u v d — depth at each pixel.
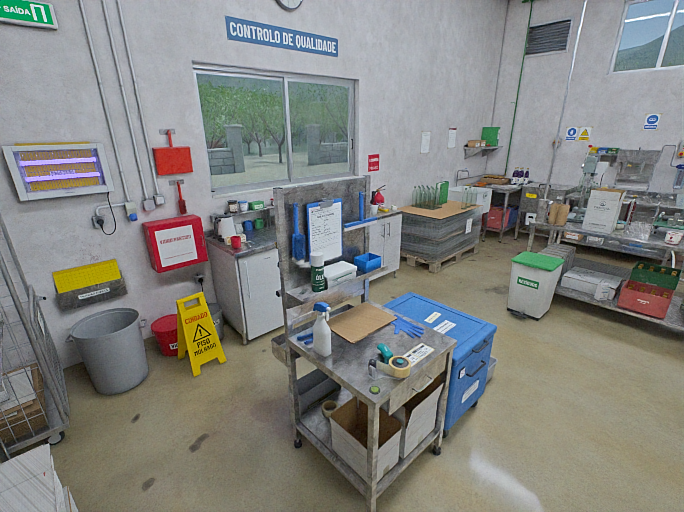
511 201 6.357
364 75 3.963
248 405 2.432
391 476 1.716
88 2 2.241
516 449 2.077
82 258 2.580
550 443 2.113
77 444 2.146
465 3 4.867
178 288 3.134
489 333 2.095
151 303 3.006
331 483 1.891
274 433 2.206
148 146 2.664
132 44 2.452
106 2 2.301
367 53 3.909
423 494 1.829
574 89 5.251
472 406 2.371
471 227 5.032
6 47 2.051
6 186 2.204
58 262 2.488
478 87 5.658
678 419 2.273
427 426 1.902
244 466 1.993
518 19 5.555
